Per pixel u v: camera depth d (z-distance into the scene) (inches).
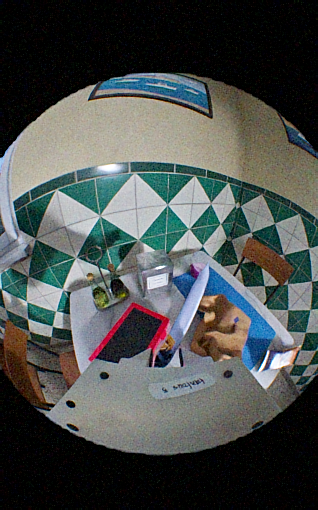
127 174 14.89
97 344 11.42
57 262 16.67
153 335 11.71
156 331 12.08
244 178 24.32
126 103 5.91
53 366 21.60
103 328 13.19
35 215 10.64
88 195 14.04
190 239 29.29
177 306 16.28
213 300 15.00
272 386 13.81
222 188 24.33
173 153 15.34
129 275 20.63
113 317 14.56
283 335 10.21
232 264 39.49
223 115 10.34
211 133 14.06
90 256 19.68
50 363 21.97
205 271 6.08
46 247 14.25
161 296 17.55
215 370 2.23
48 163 7.56
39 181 8.31
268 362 7.39
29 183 7.26
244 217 29.92
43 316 19.79
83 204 14.40
